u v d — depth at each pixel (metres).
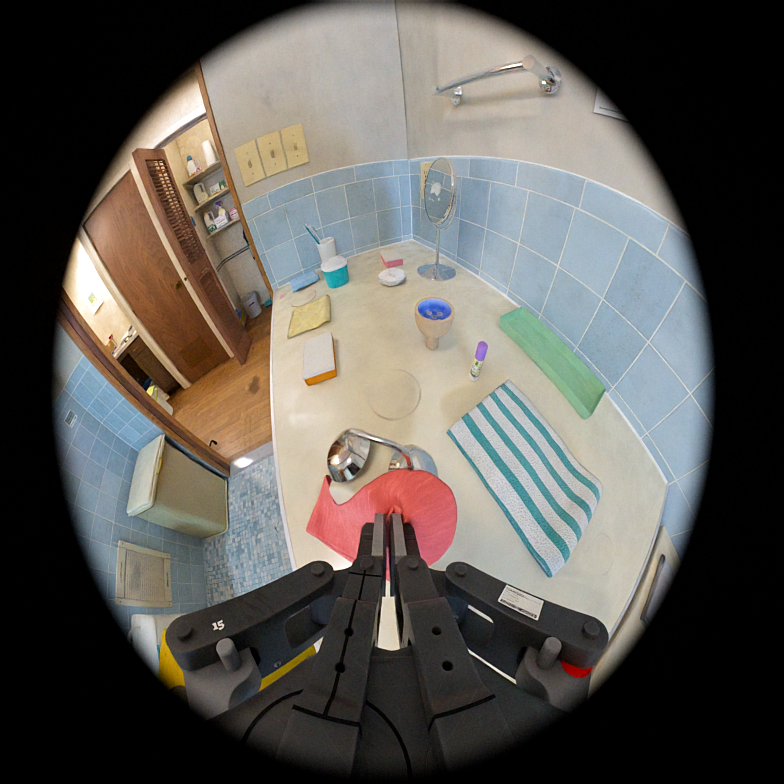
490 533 0.186
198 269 1.135
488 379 0.306
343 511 0.159
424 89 0.291
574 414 0.243
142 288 0.948
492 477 0.208
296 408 0.320
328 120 0.353
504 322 0.352
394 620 0.149
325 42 0.174
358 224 0.621
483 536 0.186
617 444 0.193
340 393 0.327
